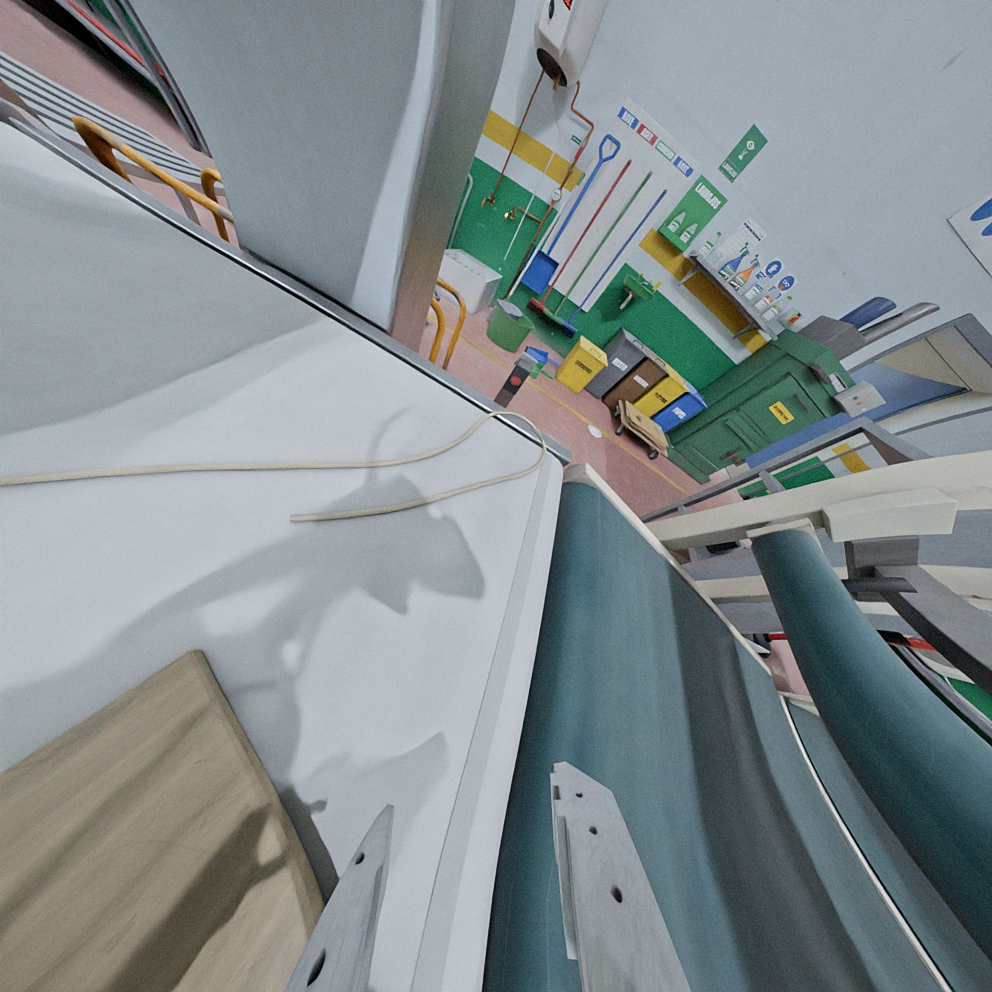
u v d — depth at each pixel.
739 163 1.217
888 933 0.450
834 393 1.482
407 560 0.171
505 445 0.289
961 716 1.367
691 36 1.017
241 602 0.116
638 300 1.975
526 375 0.300
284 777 0.090
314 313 0.262
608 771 0.160
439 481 0.220
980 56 0.971
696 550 0.836
